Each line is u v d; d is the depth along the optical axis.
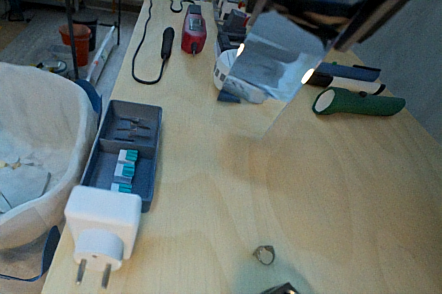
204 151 0.260
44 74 0.579
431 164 0.275
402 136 0.304
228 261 0.187
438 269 0.196
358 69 0.372
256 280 0.180
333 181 0.247
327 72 0.382
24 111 0.695
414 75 1.115
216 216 0.211
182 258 0.186
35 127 0.740
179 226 0.202
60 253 0.181
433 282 0.189
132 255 0.184
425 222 0.224
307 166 0.258
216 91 0.335
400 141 0.297
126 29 2.503
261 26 0.130
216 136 0.277
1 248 0.367
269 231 0.206
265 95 0.146
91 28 1.975
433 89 1.031
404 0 0.113
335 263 0.193
